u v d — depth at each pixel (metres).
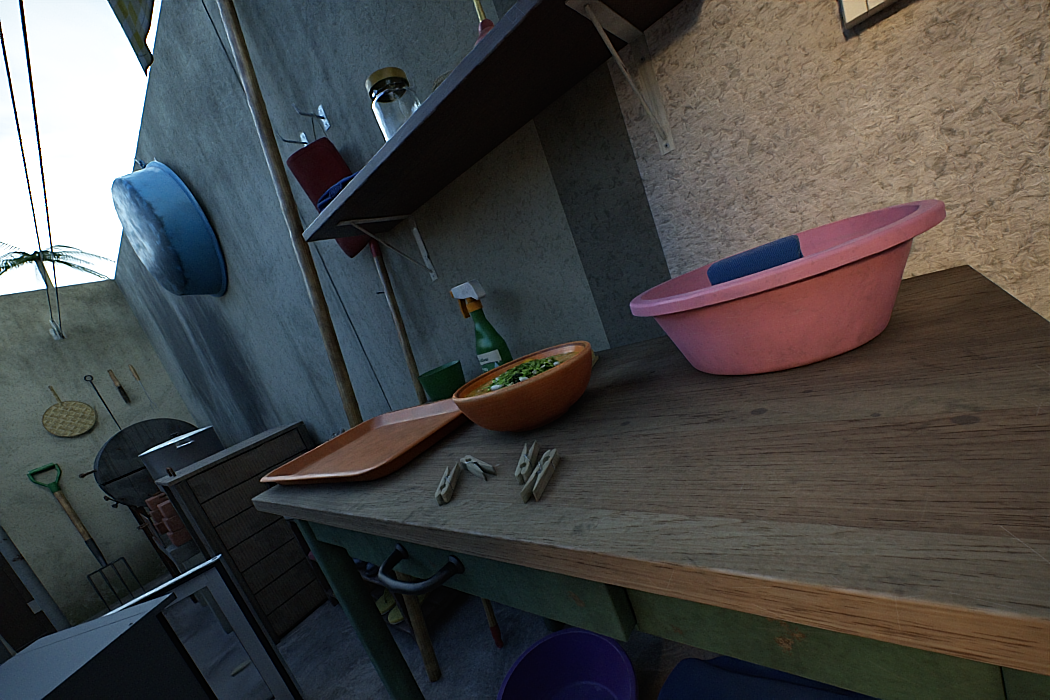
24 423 2.600
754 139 0.537
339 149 1.021
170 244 1.556
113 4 0.568
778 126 0.518
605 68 0.608
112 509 2.829
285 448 1.718
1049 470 0.173
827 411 0.282
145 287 2.587
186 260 1.609
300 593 1.676
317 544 0.708
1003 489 0.173
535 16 0.444
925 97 0.439
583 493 0.301
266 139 1.019
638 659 0.972
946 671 0.186
